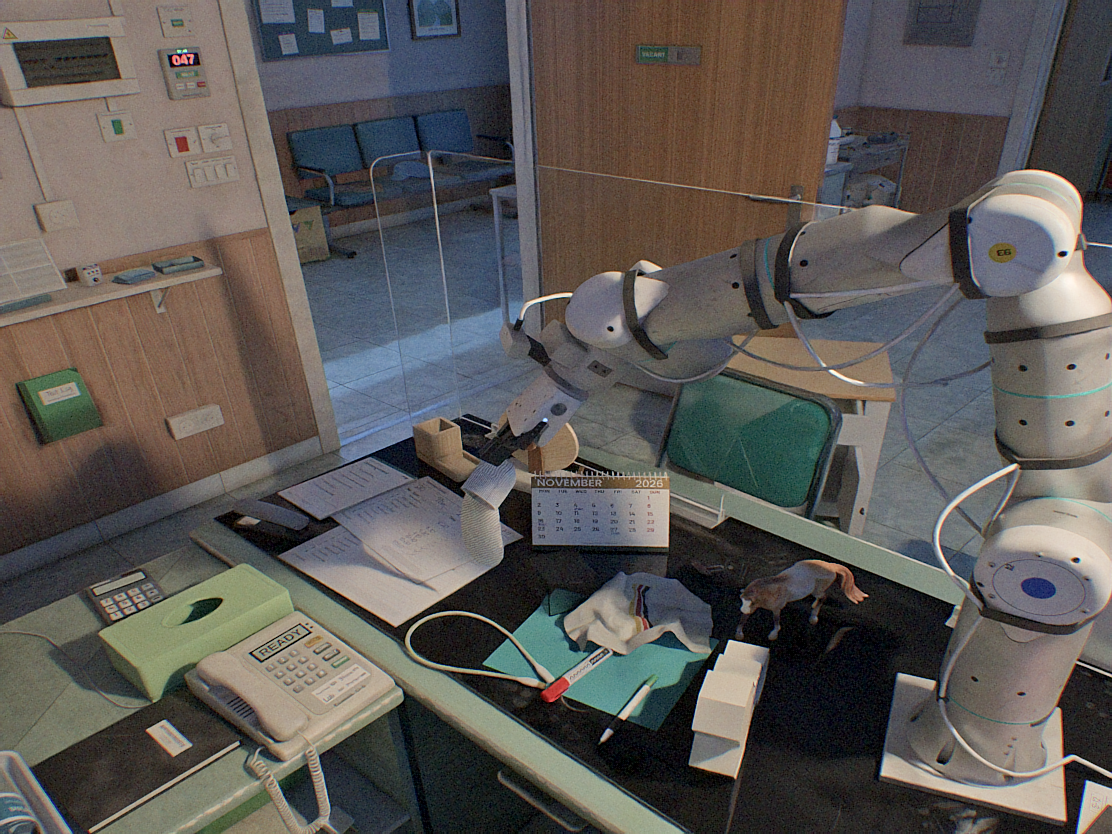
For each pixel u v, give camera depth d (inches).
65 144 87.64
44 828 40.77
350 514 63.57
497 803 65.16
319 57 212.16
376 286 197.78
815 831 39.35
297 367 117.52
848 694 46.93
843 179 162.31
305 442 123.39
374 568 57.68
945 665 40.52
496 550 50.75
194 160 97.41
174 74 91.31
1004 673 37.30
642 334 37.19
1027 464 34.83
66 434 97.06
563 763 43.52
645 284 36.79
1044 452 34.46
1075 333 31.89
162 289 100.42
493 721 46.09
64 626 54.32
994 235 28.84
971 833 38.98
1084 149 203.33
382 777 55.93
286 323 113.66
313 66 212.74
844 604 53.65
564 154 129.78
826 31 100.00
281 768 44.29
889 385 37.06
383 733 51.82
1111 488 35.89
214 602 54.58
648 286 36.68
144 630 49.42
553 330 45.43
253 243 106.08
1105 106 202.30
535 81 126.56
